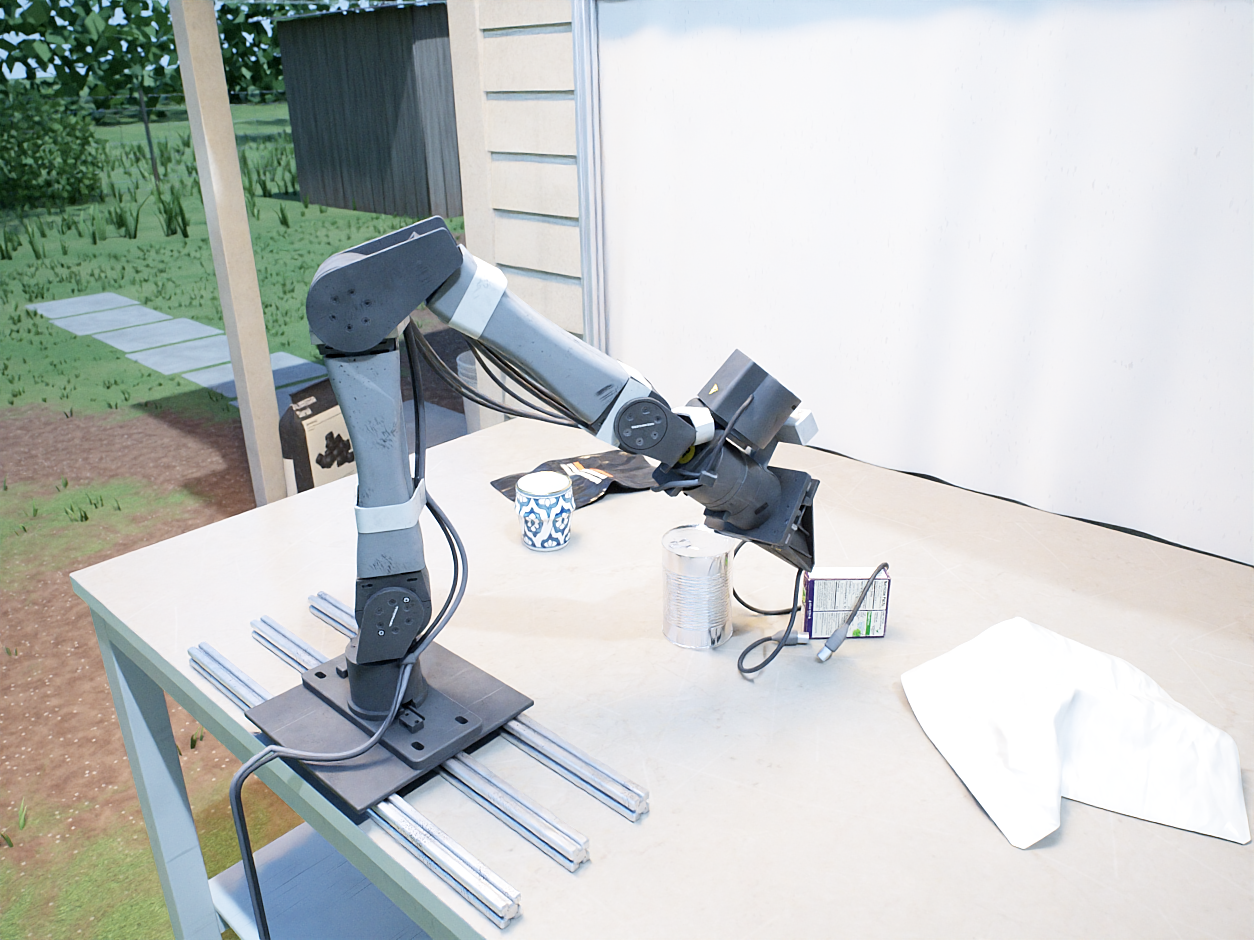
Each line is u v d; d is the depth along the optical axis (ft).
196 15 8.654
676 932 2.209
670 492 2.762
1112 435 3.973
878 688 3.058
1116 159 3.670
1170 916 2.213
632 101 5.199
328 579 3.817
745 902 2.284
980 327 4.235
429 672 3.053
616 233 5.588
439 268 2.351
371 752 2.696
